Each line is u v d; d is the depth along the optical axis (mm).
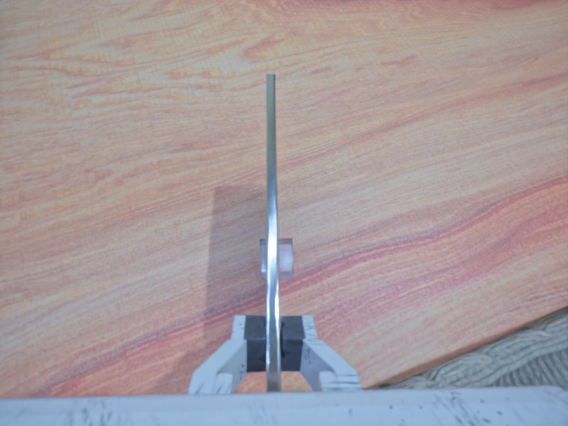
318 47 388
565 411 86
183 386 230
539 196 300
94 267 267
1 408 80
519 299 258
